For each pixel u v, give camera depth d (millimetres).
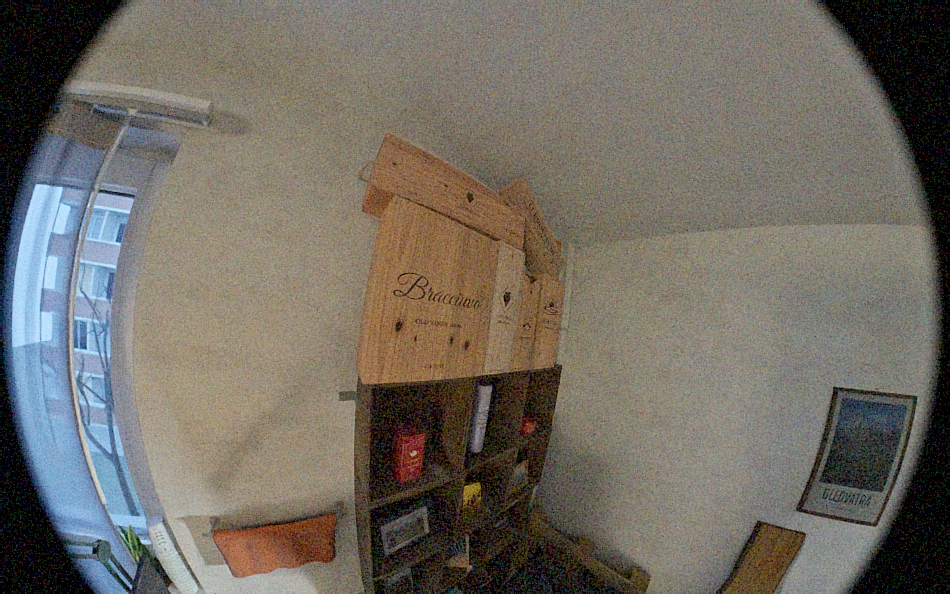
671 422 749
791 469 302
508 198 648
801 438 308
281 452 399
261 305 380
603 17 179
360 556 467
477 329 549
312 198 430
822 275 313
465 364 529
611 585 585
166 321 241
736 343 591
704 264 721
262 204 358
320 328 471
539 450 920
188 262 267
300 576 363
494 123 497
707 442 606
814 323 339
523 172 692
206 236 287
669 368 804
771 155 254
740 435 508
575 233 1094
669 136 379
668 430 750
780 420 395
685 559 479
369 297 408
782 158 237
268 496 361
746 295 573
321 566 415
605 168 579
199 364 290
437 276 461
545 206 891
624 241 1045
